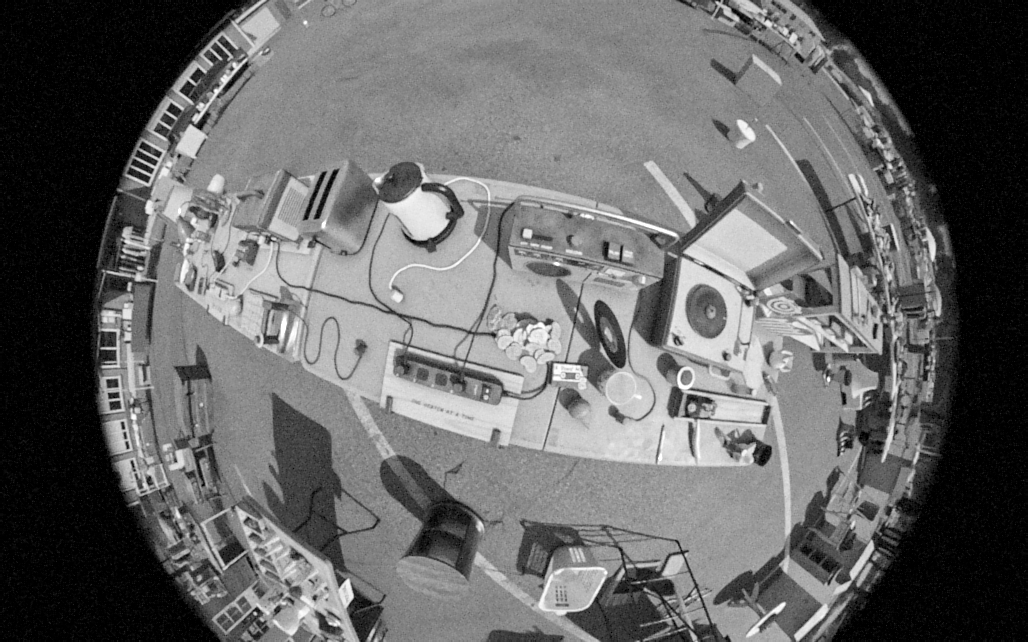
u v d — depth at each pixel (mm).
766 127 1476
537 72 1476
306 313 677
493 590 1318
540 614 1302
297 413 1375
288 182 482
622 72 1481
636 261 467
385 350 652
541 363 644
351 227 574
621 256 457
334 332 654
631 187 1425
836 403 1350
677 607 1227
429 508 1315
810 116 1535
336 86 1509
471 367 634
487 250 661
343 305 657
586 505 1351
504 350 651
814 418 1351
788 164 1456
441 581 831
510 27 1524
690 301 548
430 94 1471
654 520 1341
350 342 653
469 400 631
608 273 525
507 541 1341
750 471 1344
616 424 642
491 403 595
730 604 1231
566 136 1442
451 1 1597
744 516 1325
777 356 598
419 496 1355
